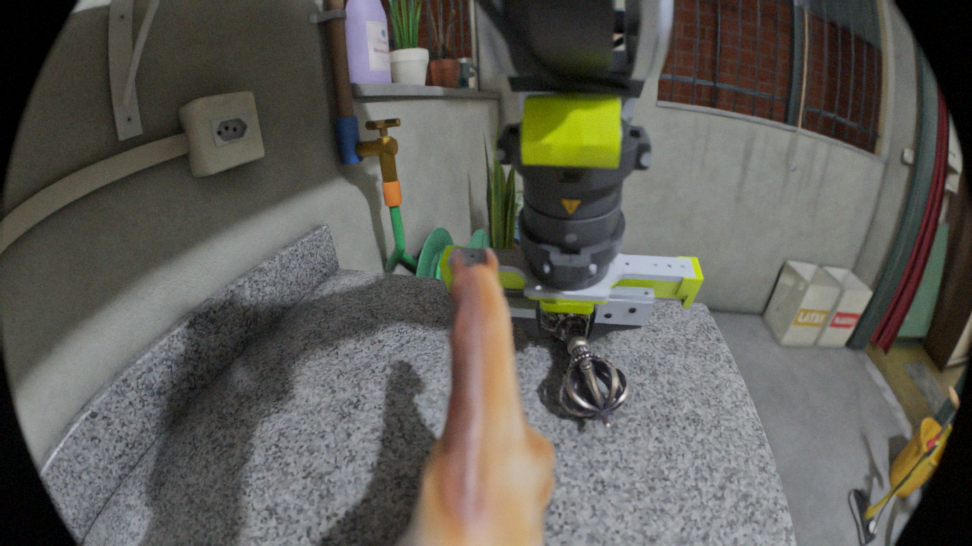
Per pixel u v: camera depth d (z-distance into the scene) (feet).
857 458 2.105
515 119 4.687
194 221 0.761
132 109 0.467
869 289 3.348
